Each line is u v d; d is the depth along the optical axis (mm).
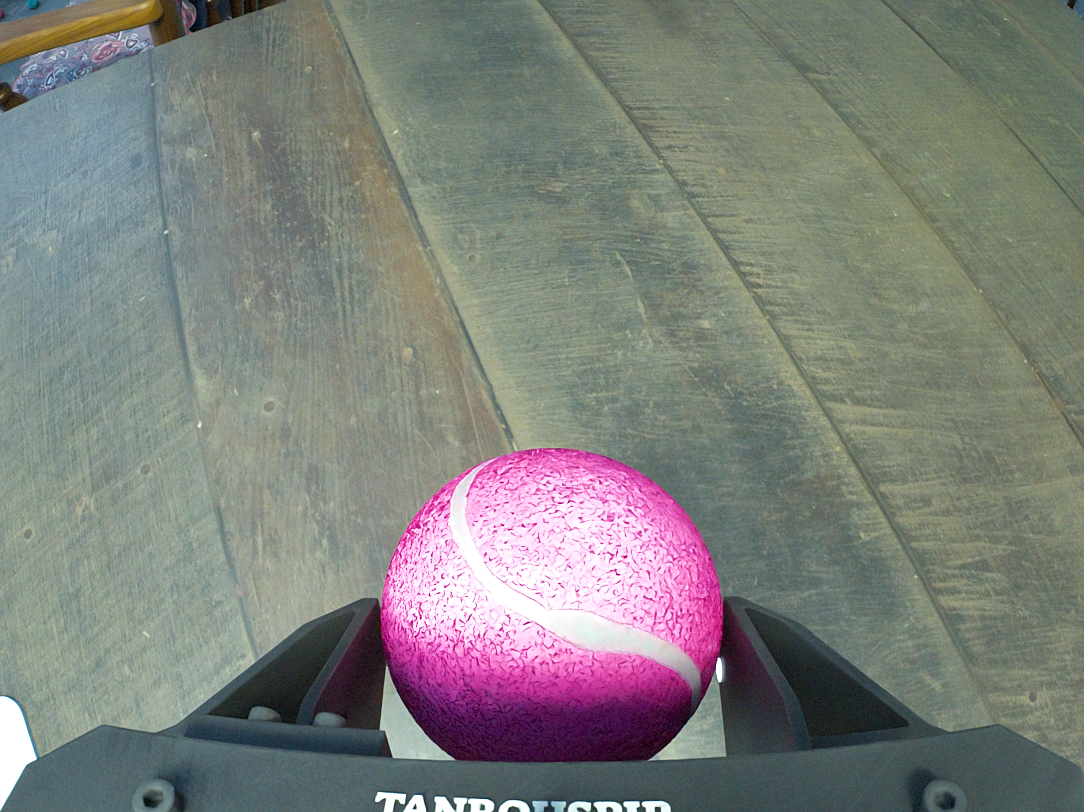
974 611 345
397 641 118
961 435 391
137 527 365
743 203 465
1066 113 529
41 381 405
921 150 495
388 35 545
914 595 350
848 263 445
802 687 119
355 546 363
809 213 463
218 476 379
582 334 419
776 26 557
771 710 99
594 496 119
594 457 134
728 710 125
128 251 449
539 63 527
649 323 423
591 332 420
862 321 425
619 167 478
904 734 96
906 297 434
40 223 463
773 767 63
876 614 346
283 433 391
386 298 430
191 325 422
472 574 111
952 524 367
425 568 117
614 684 105
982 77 542
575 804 60
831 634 342
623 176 475
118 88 528
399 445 388
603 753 108
